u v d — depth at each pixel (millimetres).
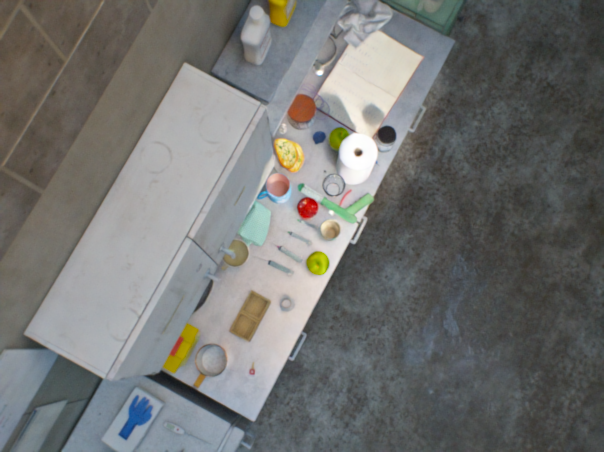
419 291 3742
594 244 3780
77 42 1367
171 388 2895
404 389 3664
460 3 3118
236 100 1935
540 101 3901
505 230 3792
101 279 1860
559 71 3927
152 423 2800
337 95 2956
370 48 2987
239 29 2231
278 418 3643
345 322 3717
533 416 3644
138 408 2746
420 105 2963
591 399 3658
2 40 1144
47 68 1308
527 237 3786
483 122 3883
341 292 3741
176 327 2316
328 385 3668
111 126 1708
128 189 1897
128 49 1584
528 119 3885
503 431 3633
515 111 3893
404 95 2969
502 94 3908
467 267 3761
